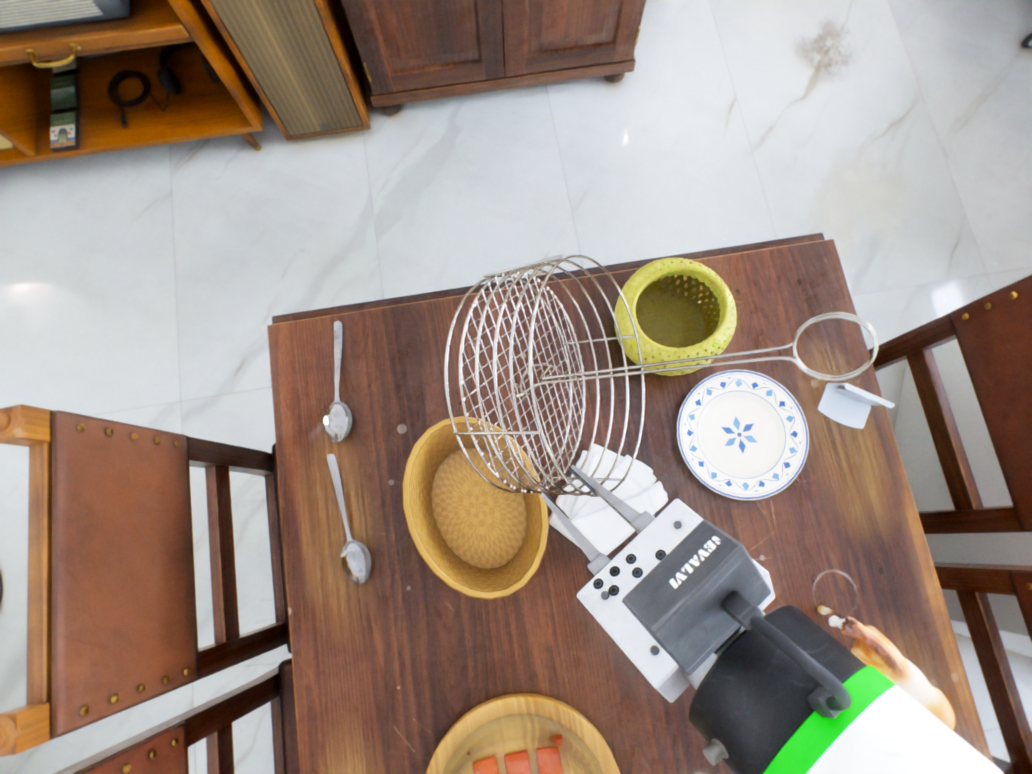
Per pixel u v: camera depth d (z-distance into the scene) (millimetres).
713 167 1789
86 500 685
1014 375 839
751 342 870
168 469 826
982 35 1899
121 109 1643
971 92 1852
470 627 782
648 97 1841
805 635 331
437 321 874
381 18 1462
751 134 1815
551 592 792
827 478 827
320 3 1350
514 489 522
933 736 283
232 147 1794
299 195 1760
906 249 1734
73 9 1264
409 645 776
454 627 782
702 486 824
